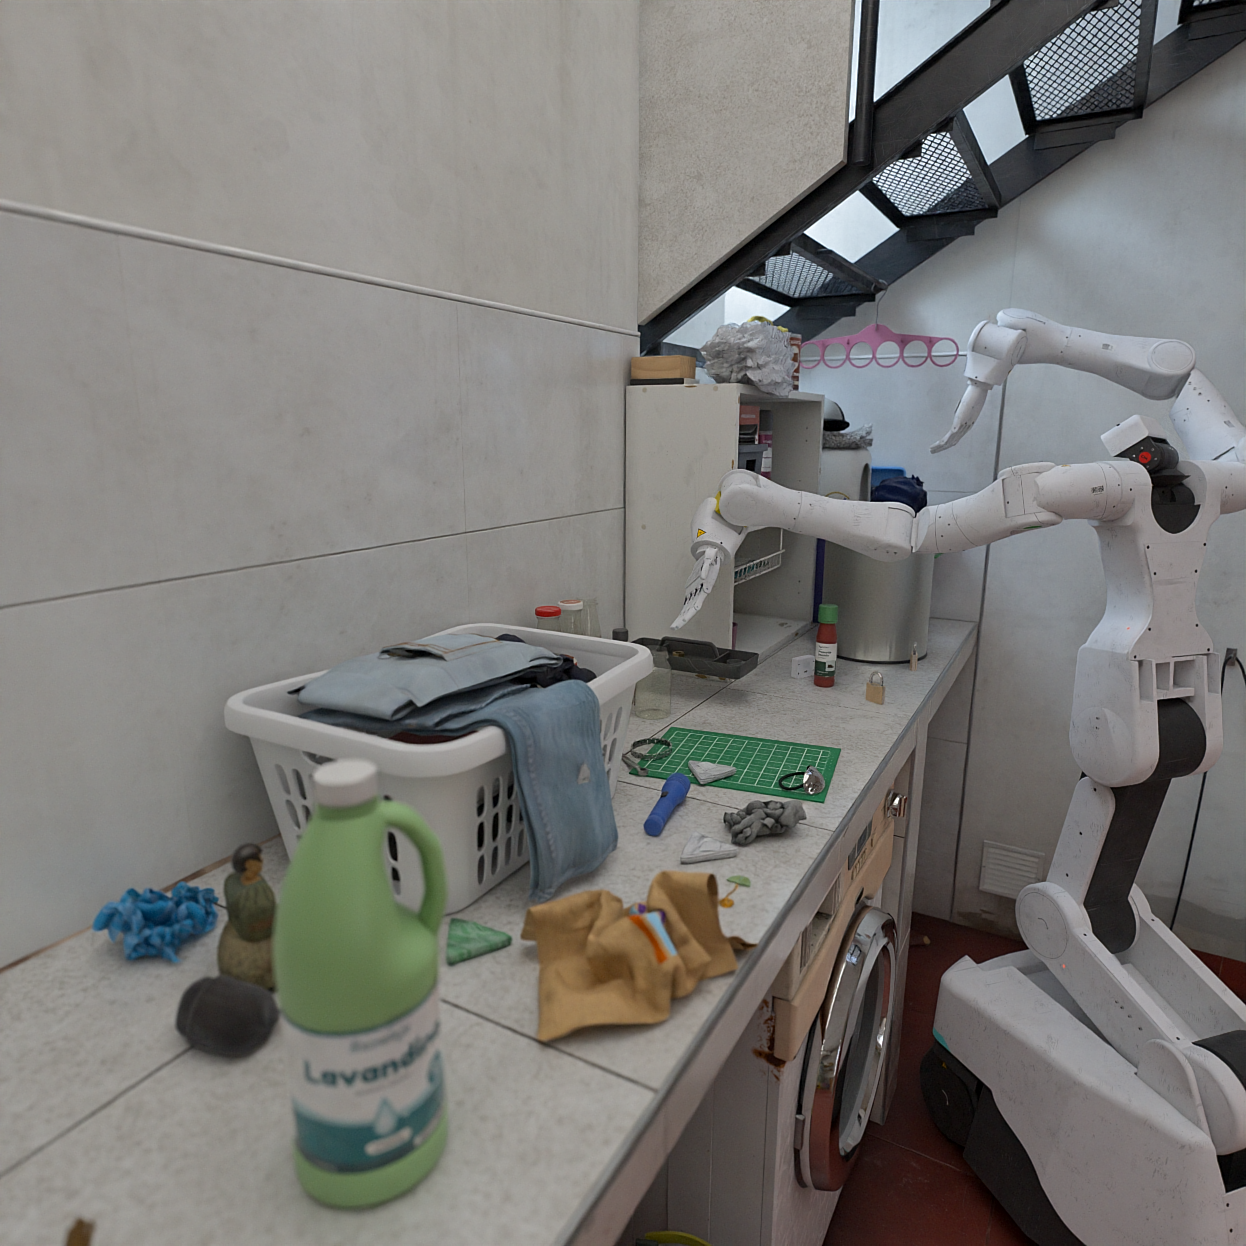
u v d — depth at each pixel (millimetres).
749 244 1691
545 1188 596
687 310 1782
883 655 1923
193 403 939
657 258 1746
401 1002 557
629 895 970
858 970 1285
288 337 1037
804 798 1219
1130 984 1498
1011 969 1726
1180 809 2190
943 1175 1684
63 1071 703
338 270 1091
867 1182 1668
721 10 1588
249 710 937
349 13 1069
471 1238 559
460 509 1354
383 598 1227
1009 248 2138
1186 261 1964
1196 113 1903
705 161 1658
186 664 967
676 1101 701
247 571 1024
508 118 1358
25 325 787
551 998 757
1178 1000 1574
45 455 814
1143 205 1983
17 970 833
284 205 1018
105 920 836
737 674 1587
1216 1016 1503
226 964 792
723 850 1049
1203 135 1905
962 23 2093
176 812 977
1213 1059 1359
